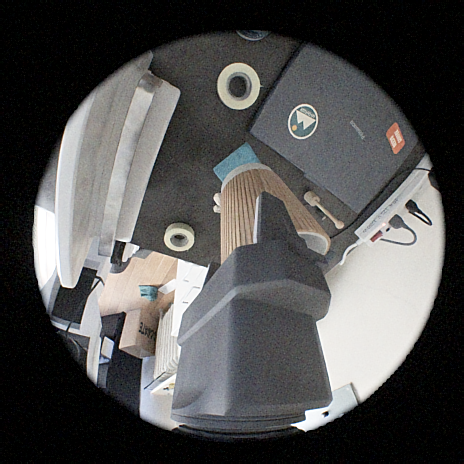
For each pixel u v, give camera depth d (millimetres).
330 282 727
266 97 232
